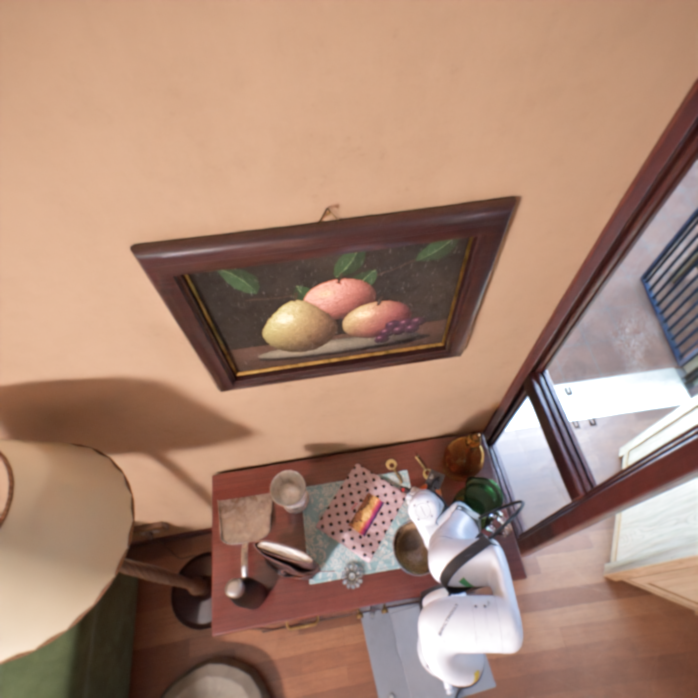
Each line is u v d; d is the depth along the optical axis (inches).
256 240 28.27
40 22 18.69
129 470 58.59
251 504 61.40
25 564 34.02
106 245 27.96
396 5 19.74
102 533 39.19
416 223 28.87
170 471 61.18
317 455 65.01
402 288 35.22
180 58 20.18
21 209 25.24
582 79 23.80
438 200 28.80
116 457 54.56
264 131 23.34
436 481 54.61
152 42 19.59
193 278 30.91
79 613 38.99
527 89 23.71
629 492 49.22
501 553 37.19
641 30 22.38
